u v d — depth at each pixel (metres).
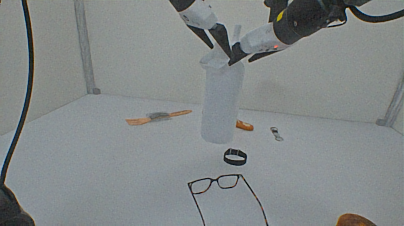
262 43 0.346
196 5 0.397
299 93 1.042
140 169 0.619
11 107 0.758
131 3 0.986
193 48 1.028
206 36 0.509
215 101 0.520
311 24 0.294
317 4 0.271
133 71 1.116
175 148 0.732
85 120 0.879
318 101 1.045
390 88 0.975
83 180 0.562
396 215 0.517
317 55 0.964
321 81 1.006
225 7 0.940
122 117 0.928
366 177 0.648
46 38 0.869
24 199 0.491
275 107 1.087
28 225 0.279
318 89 1.022
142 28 1.024
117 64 1.113
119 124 0.866
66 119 0.876
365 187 0.606
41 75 0.867
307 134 0.891
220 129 0.548
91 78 1.142
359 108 1.030
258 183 0.596
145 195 0.530
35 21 0.811
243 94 1.083
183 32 1.006
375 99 1.003
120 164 0.634
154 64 1.086
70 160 0.635
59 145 0.702
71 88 1.045
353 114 1.046
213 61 0.504
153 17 0.997
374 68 0.952
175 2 0.399
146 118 0.916
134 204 0.501
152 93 1.150
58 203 0.488
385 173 0.673
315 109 1.062
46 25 0.861
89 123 0.858
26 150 0.665
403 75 0.941
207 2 0.942
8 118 0.752
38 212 0.462
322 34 0.928
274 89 1.052
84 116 0.913
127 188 0.547
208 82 0.518
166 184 0.570
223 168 0.648
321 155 0.748
